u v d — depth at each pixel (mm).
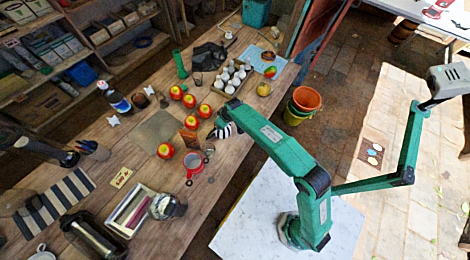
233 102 559
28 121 1516
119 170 746
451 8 2010
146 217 664
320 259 774
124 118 861
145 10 1920
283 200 876
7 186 1453
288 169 421
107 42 1713
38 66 1461
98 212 669
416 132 525
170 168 769
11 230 619
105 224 627
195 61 1071
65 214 611
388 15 3009
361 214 879
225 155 819
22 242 607
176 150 809
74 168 733
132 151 789
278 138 458
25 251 596
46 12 1309
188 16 2638
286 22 1340
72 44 1548
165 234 654
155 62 2246
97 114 1832
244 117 518
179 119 887
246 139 868
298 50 1151
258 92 958
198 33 2592
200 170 742
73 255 602
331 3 1014
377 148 1917
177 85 986
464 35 1790
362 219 868
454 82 437
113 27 1712
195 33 2586
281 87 1050
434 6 1794
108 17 1804
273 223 824
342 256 787
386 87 2417
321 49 990
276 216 839
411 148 497
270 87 957
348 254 793
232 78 979
